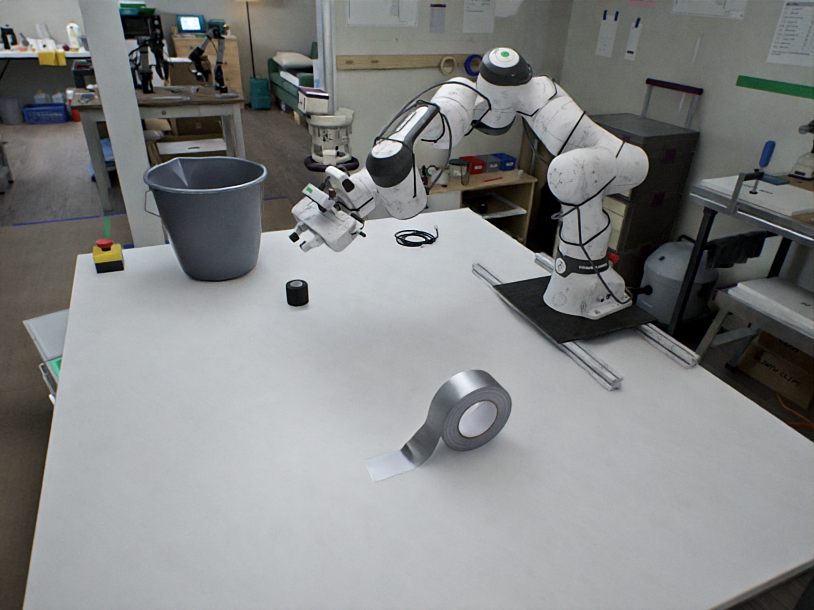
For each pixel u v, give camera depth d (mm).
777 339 2517
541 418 1102
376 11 3123
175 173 1571
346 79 3228
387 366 1233
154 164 4580
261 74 7842
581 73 3643
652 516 906
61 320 2116
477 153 3822
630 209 2880
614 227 2968
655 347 1338
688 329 2861
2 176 4441
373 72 3274
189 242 1455
